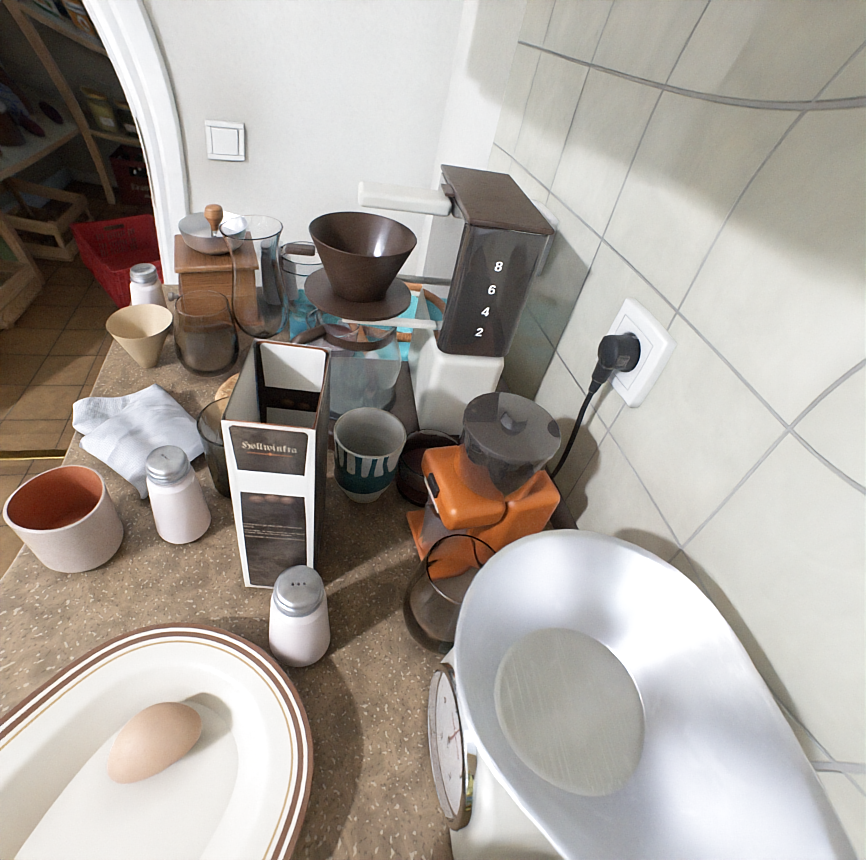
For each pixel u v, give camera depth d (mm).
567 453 564
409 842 354
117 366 679
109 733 364
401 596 504
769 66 345
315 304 522
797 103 325
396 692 434
